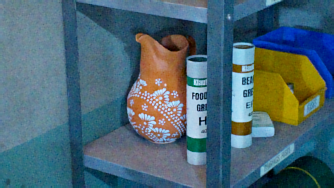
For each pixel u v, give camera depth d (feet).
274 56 6.902
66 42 5.649
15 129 5.446
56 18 5.571
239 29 7.767
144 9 5.179
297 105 6.308
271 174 8.880
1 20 5.144
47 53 5.564
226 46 4.927
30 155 5.622
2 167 5.413
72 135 5.891
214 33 4.905
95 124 6.170
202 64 5.442
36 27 5.423
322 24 7.990
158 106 5.828
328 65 7.454
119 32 6.197
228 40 4.933
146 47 5.785
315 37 7.453
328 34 7.363
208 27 4.918
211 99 5.066
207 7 4.880
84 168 6.163
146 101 5.856
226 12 4.847
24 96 5.456
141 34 5.786
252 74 5.814
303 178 7.495
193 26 7.066
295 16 8.136
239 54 5.730
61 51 5.681
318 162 7.797
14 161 5.499
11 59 5.286
